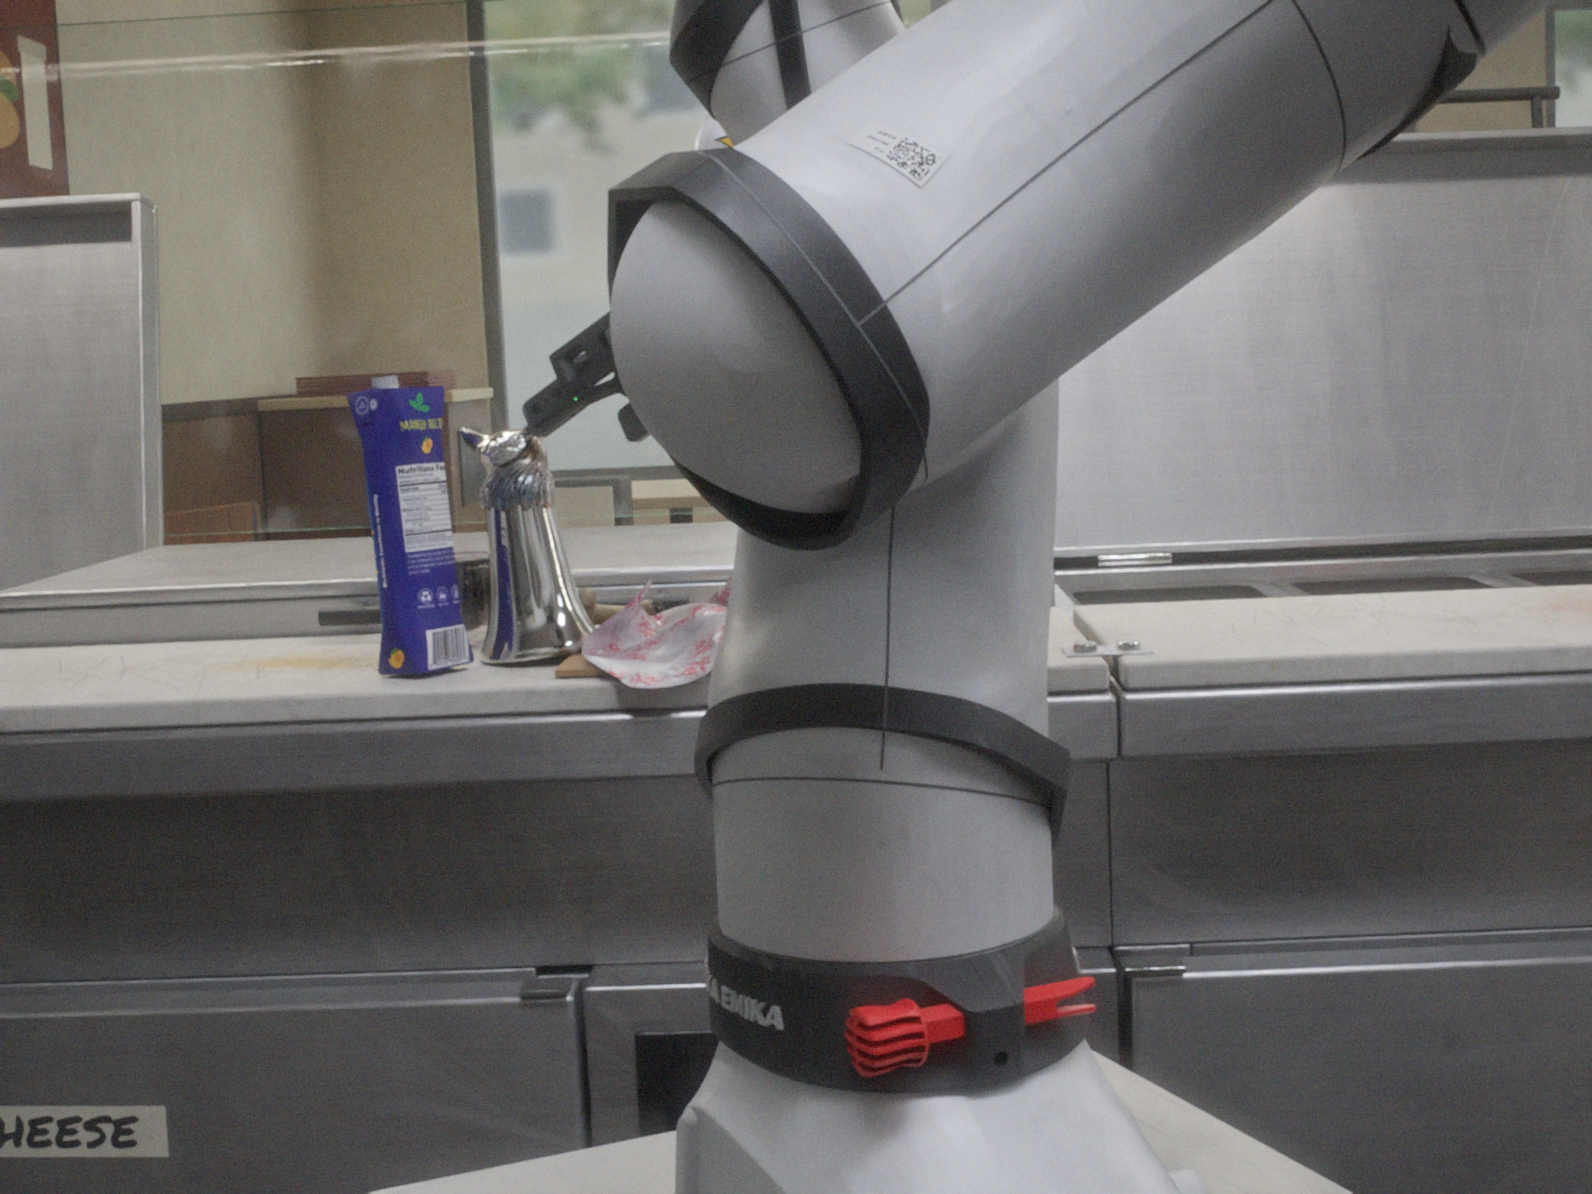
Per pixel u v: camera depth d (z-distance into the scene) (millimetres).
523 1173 812
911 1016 588
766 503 570
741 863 629
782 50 876
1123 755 1075
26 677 1196
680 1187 650
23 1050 1115
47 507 1735
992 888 615
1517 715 1067
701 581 1330
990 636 628
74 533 1733
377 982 1152
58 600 1338
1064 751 627
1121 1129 611
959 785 606
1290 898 1134
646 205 581
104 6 4534
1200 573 1655
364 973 1152
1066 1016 612
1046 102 549
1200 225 571
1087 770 1128
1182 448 1709
